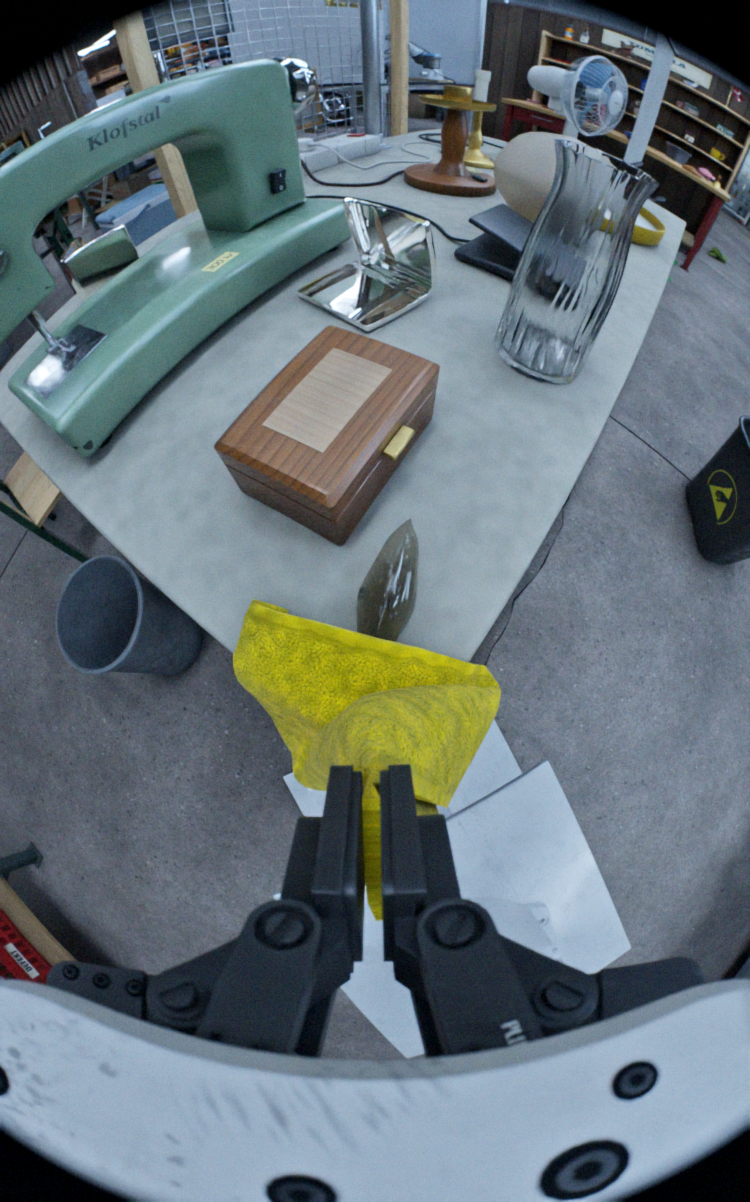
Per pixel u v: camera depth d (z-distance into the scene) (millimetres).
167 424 289
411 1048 315
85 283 296
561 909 362
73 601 737
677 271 1463
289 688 235
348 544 262
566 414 283
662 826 876
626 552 1051
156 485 276
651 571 1037
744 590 1018
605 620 1011
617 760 929
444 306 312
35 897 831
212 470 277
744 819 849
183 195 534
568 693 973
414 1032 324
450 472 272
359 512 252
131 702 988
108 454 285
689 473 1111
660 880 835
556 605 1022
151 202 1116
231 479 274
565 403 285
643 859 857
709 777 897
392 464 258
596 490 1093
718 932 748
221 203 237
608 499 1087
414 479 271
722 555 951
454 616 251
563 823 388
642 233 341
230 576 259
